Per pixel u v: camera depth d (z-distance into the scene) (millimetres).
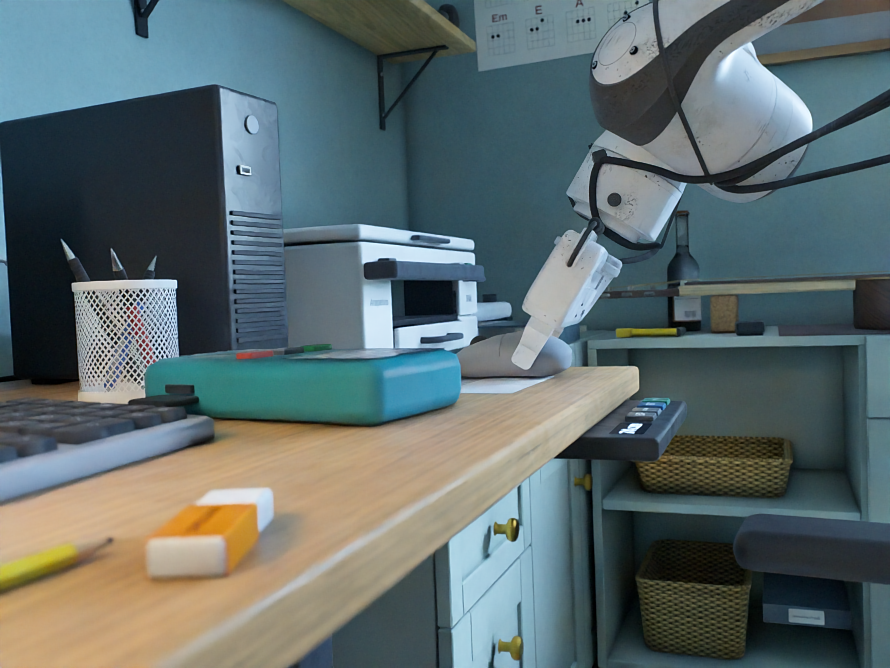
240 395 543
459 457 400
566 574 1515
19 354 893
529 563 1269
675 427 669
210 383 555
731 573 1880
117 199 824
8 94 1052
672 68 565
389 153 2099
